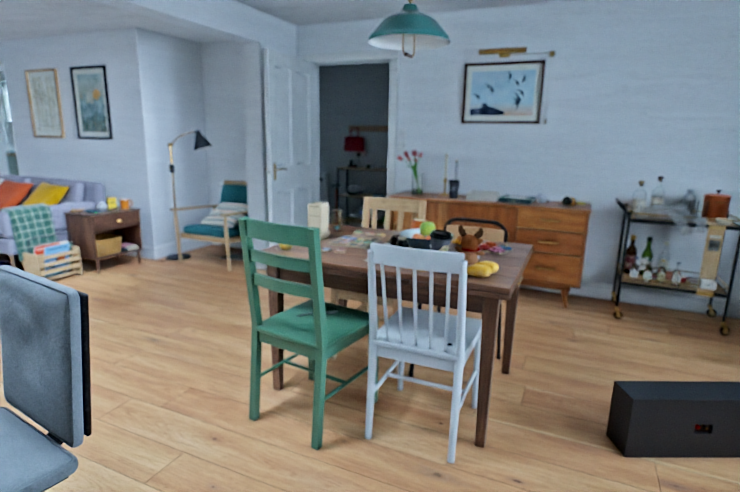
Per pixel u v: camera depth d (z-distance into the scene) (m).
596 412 2.275
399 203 2.917
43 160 5.342
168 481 1.764
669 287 3.309
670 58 3.429
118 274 4.338
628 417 1.928
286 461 1.886
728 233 3.491
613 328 3.313
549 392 2.448
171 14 3.264
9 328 1.335
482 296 1.812
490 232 2.683
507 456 1.944
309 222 2.556
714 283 3.125
